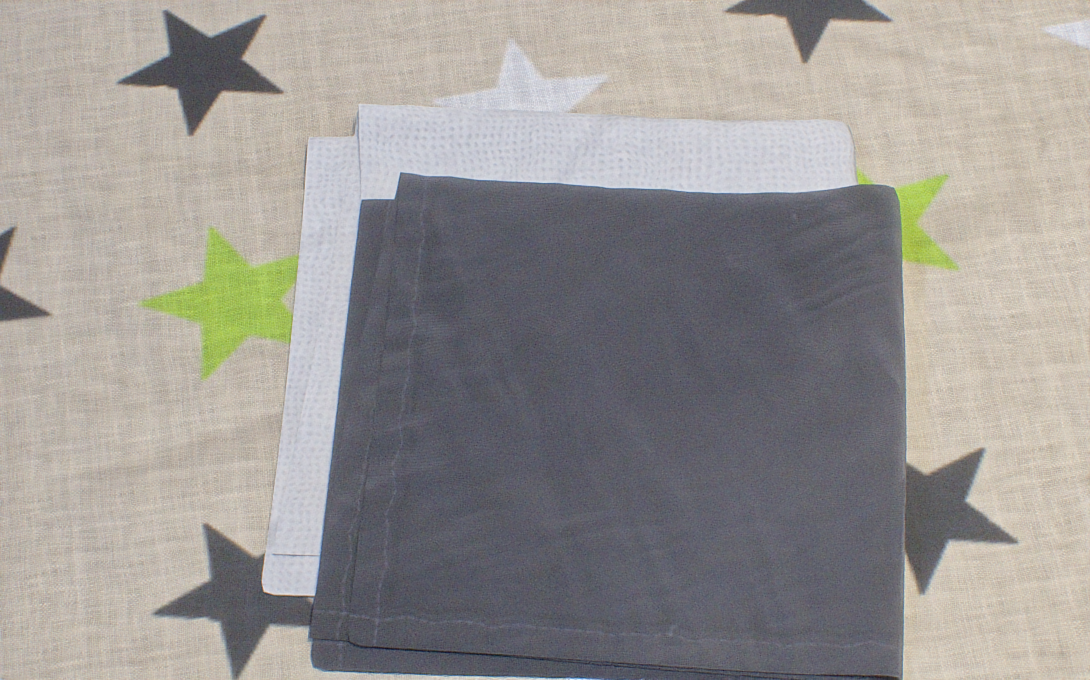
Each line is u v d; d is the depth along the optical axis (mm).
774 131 848
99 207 859
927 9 887
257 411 821
